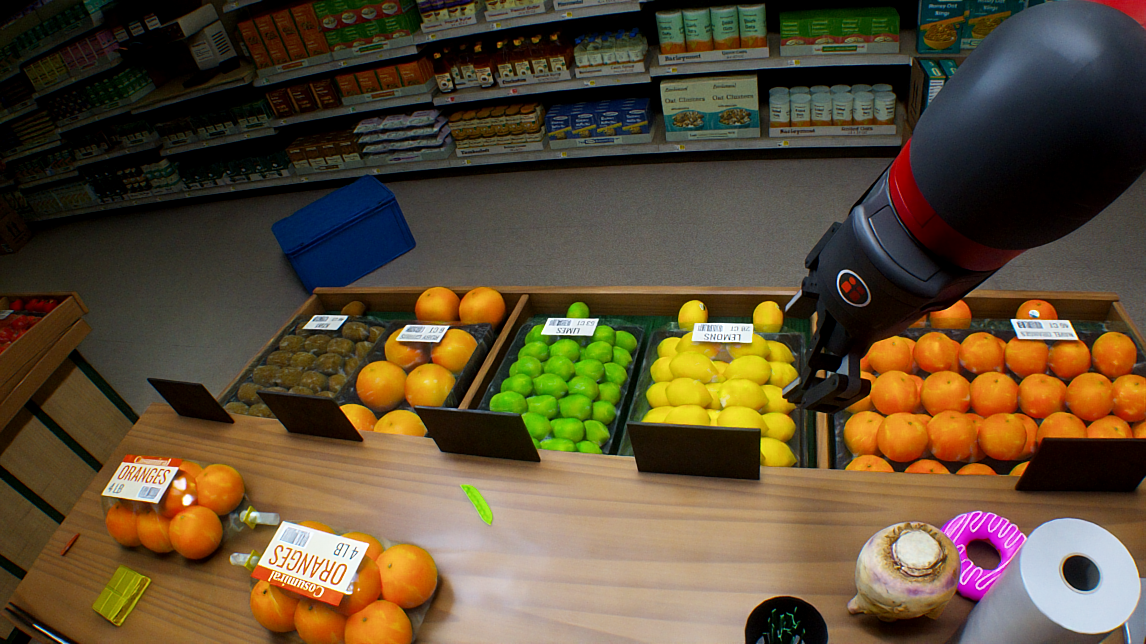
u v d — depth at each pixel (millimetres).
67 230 4781
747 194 2878
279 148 3823
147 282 3550
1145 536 545
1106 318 997
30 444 1762
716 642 592
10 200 4940
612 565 681
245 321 2944
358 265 2970
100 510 885
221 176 4064
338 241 2847
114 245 4174
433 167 3521
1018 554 376
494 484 796
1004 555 560
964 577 549
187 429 995
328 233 2797
